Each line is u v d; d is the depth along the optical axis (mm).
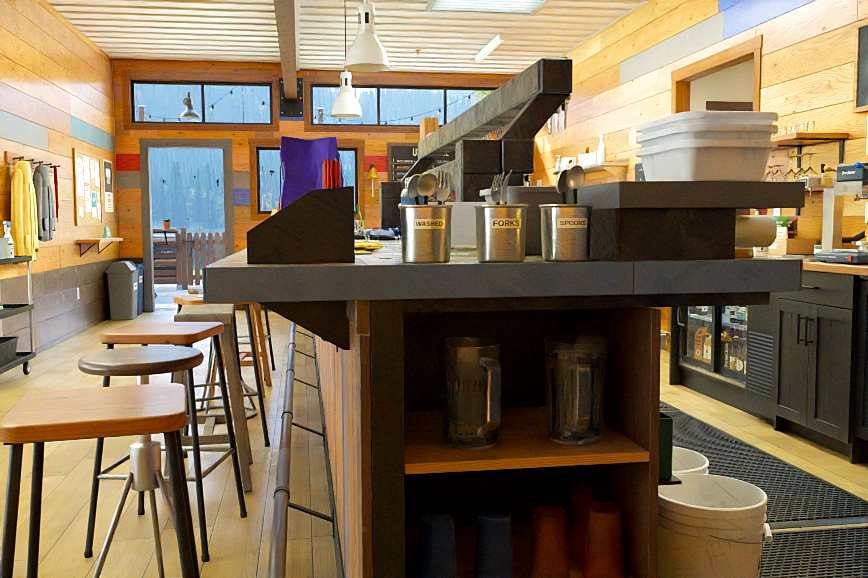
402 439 1498
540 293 1506
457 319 1940
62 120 8056
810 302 4045
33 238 6708
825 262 4048
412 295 1470
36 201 6897
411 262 1526
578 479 1999
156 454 2319
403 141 10900
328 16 7849
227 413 3075
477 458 1546
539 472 2000
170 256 14147
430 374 1940
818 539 2866
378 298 1461
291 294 1437
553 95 2486
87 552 2770
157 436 4358
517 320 1963
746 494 2333
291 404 4133
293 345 6108
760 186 1558
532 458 1549
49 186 7217
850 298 3749
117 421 1541
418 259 1516
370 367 1493
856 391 3749
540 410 1938
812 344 4034
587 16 7948
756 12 5636
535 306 1553
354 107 6998
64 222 8068
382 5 7536
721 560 2142
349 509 1902
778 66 5390
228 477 3644
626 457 1578
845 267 3756
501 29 8491
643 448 1607
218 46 9511
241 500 3132
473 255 1872
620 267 1526
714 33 6209
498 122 3182
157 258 14497
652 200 1526
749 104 6952
